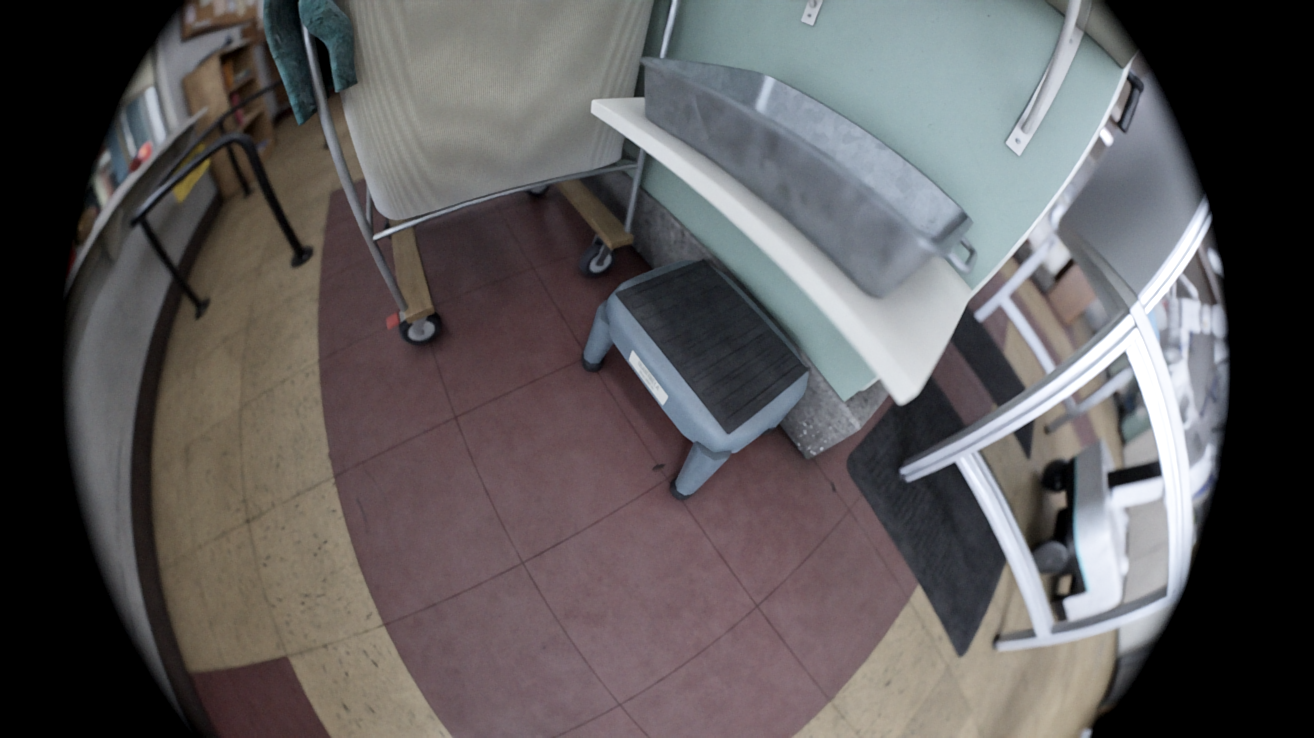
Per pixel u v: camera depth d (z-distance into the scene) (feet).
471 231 2.941
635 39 1.236
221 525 1.057
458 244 2.826
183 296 1.749
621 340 1.778
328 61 0.816
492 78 1.061
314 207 2.876
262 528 1.229
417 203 1.350
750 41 1.270
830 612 1.710
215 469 1.231
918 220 1.017
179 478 0.976
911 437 2.542
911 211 1.027
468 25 0.805
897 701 1.285
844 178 0.633
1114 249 0.699
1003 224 0.774
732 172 0.916
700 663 1.490
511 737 1.064
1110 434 4.347
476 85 1.049
